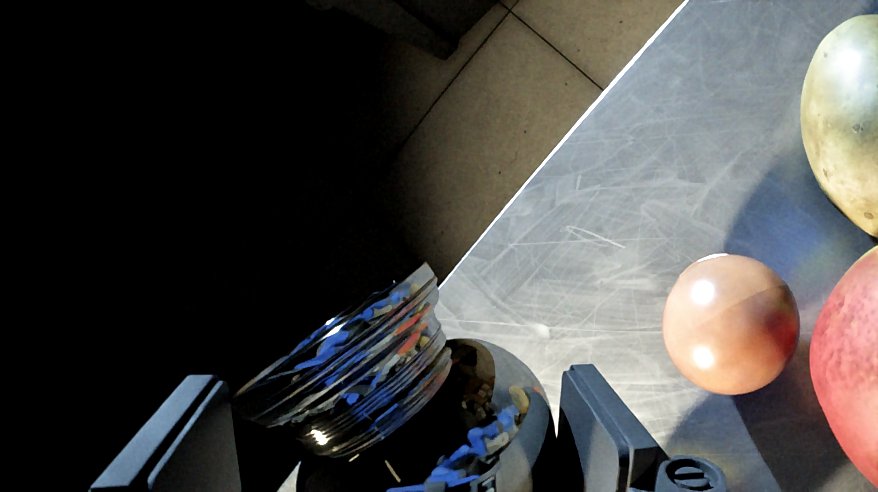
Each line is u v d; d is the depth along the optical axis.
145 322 1.521
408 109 1.262
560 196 0.273
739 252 0.252
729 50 0.251
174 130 1.476
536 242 0.277
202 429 0.087
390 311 0.096
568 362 0.273
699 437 0.257
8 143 1.463
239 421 1.422
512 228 0.280
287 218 1.361
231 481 0.100
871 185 0.185
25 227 1.696
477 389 0.104
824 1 0.239
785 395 0.247
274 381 0.087
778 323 0.197
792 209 0.245
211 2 1.436
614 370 0.267
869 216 0.196
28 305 1.697
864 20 0.189
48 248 1.548
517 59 1.190
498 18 1.200
